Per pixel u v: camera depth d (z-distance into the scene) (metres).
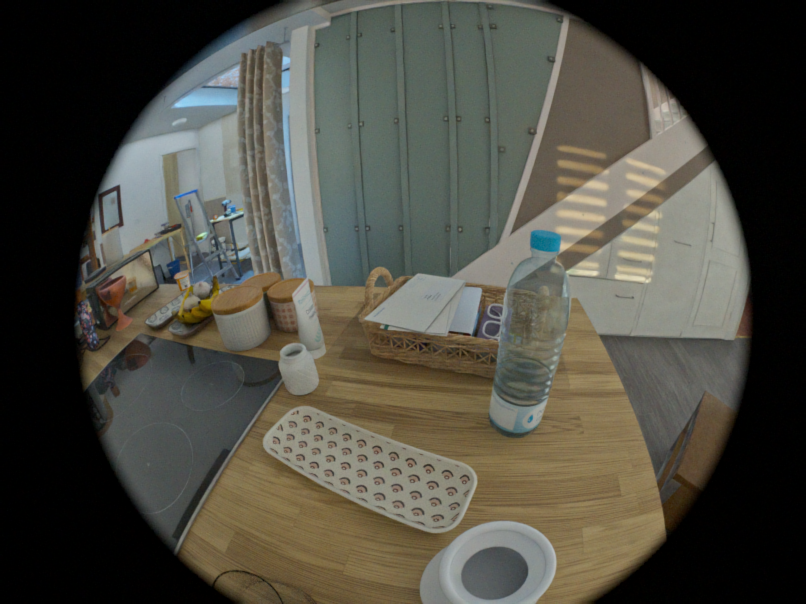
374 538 0.282
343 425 0.418
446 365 0.538
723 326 1.837
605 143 1.554
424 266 2.227
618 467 0.325
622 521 0.247
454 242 2.088
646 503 0.256
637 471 0.308
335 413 0.463
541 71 1.399
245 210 2.114
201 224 4.789
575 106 1.483
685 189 1.467
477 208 1.962
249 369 0.551
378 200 2.051
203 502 0.284
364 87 1.663
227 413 0.443
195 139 3.941
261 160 1.937
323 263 2.334
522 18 1.183
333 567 0.243
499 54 1.398
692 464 0.627
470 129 1.714
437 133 1.764
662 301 1.937
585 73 1.323
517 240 1.997
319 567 0.240
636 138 1.456
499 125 1.664
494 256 2.082
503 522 0.209
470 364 0.516
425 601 0.191
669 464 0.913
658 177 1.514
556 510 0.292
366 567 0.247
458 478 0.344
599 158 1.621
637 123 1.392
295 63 1.532
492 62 1.431
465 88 1.577
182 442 0.370
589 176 1.702
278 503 0.313
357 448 0.396
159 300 0.896
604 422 0.404
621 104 1.360
